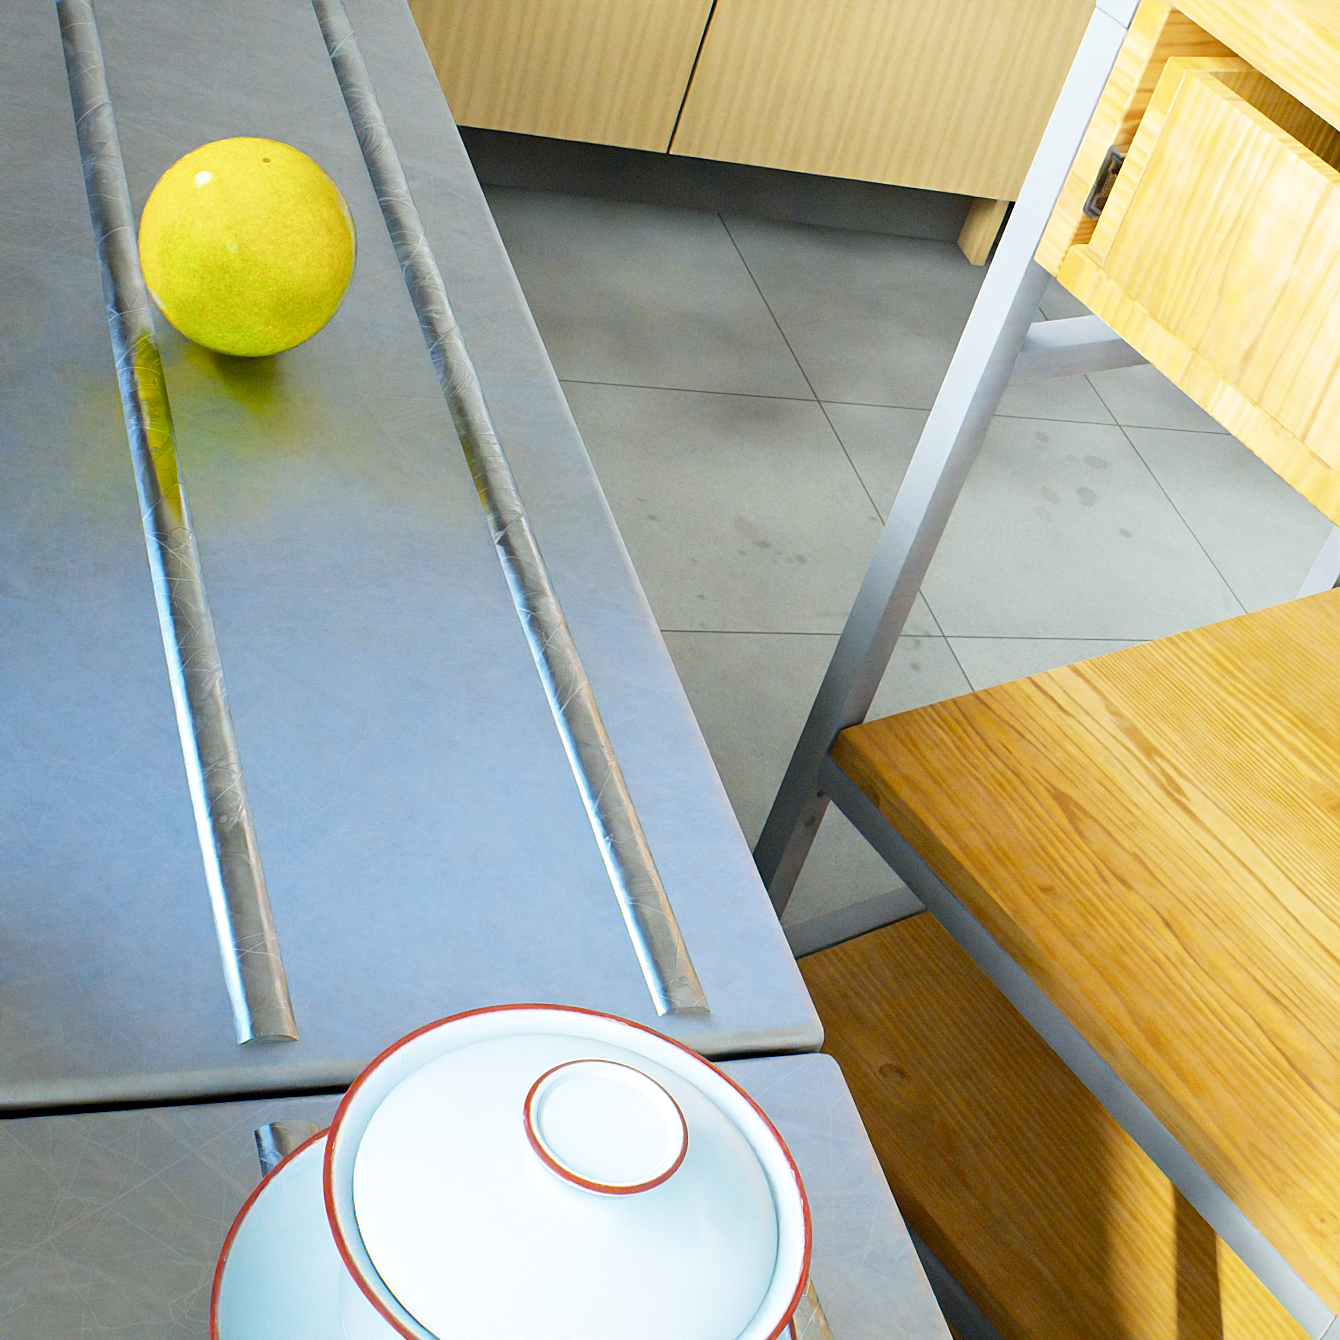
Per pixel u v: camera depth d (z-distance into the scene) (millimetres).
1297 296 1024
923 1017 1451
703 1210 448
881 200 2864
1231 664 1510
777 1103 572
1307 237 1015
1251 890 1324
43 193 769
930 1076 1412
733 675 2068
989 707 1370
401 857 590
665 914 607
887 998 1453
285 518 681
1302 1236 1118
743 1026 589
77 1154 484
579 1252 426
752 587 2186
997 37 2689
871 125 2695
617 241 2623
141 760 582
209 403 712
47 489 650
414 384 763
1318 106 1004
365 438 728
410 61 948
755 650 2110
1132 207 1083
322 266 711
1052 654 2289
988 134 2774
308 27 938
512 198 2610
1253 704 1482
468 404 761
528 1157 437
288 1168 478
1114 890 1277
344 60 921
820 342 2614
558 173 2646
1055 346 1205
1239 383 1055
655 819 639
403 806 605
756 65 2577
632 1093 449
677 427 2360
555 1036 474
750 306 2620
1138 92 1076
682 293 2584
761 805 1941
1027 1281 1311
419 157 886
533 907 594
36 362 695
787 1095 576
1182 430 2778
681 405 2396
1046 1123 1417
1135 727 1411
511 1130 442
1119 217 1090
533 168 2628
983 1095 1416
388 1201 425
